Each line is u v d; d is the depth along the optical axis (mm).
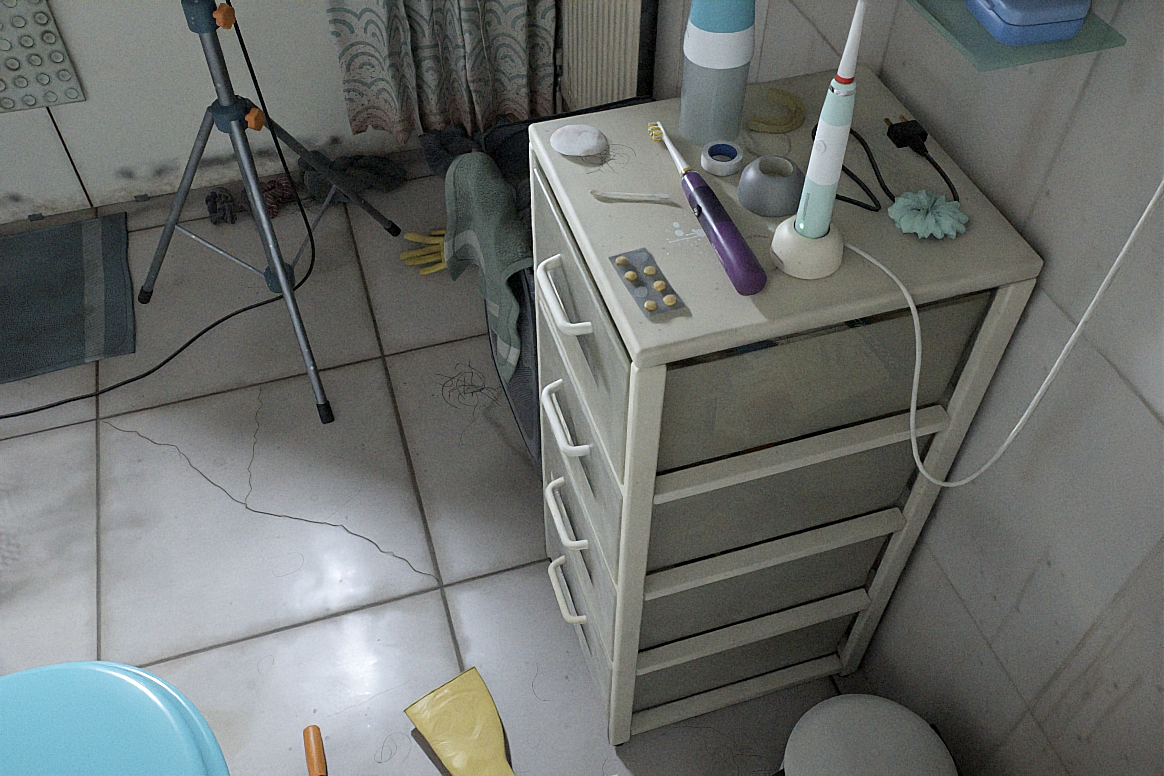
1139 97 776
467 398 1872
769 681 1462
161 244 1895
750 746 1447
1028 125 902
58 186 2169
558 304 978
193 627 1572
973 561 1153
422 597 1604
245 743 1453
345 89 2192
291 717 1477
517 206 1600
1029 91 891
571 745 1449
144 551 1661
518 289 1481
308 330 1987
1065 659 1029
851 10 1139
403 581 1623
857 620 1393
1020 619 1089
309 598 1604
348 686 1508
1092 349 888
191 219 2208
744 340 851
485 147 1573
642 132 1021
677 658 1284
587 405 1071
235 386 1893
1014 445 1028
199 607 1594
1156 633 891
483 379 1903
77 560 1650
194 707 1038
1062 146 867
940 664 1283
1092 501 933
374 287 2066
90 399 1874
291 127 2230
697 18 915
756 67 1405
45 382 1901
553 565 1439
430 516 1704
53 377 1909
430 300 2041
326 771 1426
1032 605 1061
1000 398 1033
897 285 875
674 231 922
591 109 1607
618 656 1227
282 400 1871
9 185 2135
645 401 872
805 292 870
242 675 1520
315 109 2215
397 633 1564
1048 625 1042
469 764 1397
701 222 912
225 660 1536
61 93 2005
